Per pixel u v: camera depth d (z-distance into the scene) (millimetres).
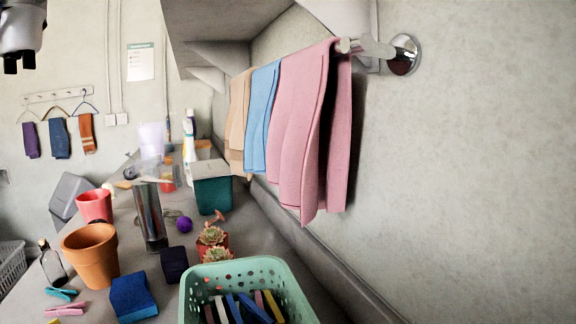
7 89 1292
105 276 367
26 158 1468
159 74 1769
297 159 265
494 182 151
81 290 355
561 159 105
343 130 258
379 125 270
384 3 226
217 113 1661
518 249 133
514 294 133
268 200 662
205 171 694
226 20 501
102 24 1493
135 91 1729
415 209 232
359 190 320
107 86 1619
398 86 234
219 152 1558
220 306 315
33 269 381
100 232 419
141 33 1632
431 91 198
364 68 272
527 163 127
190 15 442
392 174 260
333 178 281
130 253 491
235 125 509
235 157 535
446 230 196
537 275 119
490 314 150
